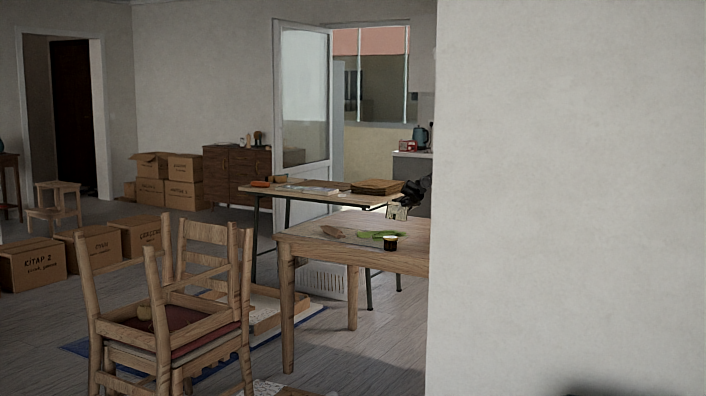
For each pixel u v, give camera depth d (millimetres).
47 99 9052
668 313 1289
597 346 1374
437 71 1471
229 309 2530
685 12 1192
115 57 7816
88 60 8520
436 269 1549
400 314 4021
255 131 7030
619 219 1312
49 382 3026
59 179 9252
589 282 1363
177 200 7374
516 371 1481
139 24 7929
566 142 1344
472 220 1481
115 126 7922
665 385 1312
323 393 2964
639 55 1245
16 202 6834
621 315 1338
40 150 9033
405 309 4114
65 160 9109
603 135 1303
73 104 8825
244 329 2620
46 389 2954
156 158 7464
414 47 5709
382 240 2923
